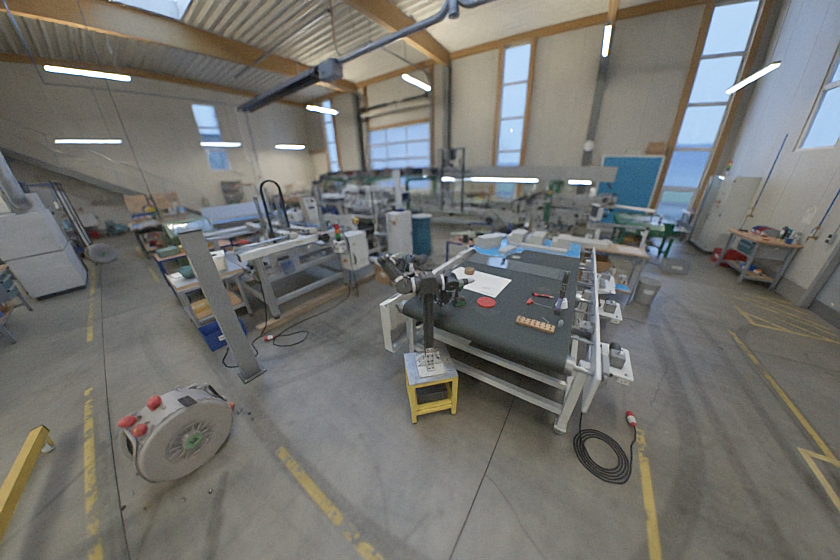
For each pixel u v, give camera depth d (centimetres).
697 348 243.6
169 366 231.1
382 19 584.9
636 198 682.4
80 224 681.5
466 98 905.0
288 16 628.0
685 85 567.5
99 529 111.8
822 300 284.8
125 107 845.4
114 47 682.5
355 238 343.4
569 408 155.9
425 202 843.6
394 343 224.0
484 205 728.8
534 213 619.9
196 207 1124.7
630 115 661.5
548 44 703.8
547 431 171.2
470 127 939.0
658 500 126.5
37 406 178.6
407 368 174.3
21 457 126.3
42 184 602.9
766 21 447.9
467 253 308.2
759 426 160.0
